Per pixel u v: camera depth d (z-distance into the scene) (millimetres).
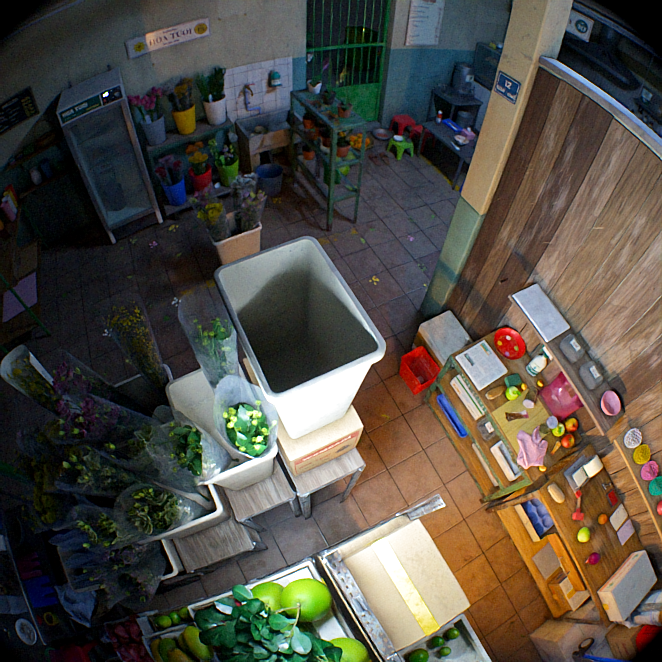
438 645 1019
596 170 1310
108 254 3613
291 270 1168
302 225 3795
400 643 919
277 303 1255
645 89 3250
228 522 1875
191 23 2579
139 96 2925
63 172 2994
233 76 3307
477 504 2537
